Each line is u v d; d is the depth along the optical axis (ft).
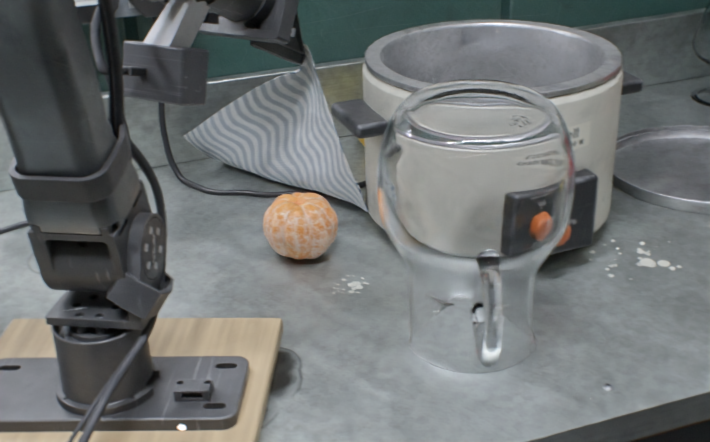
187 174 3.661
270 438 2.299
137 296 2.174
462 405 2.392
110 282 2.184
